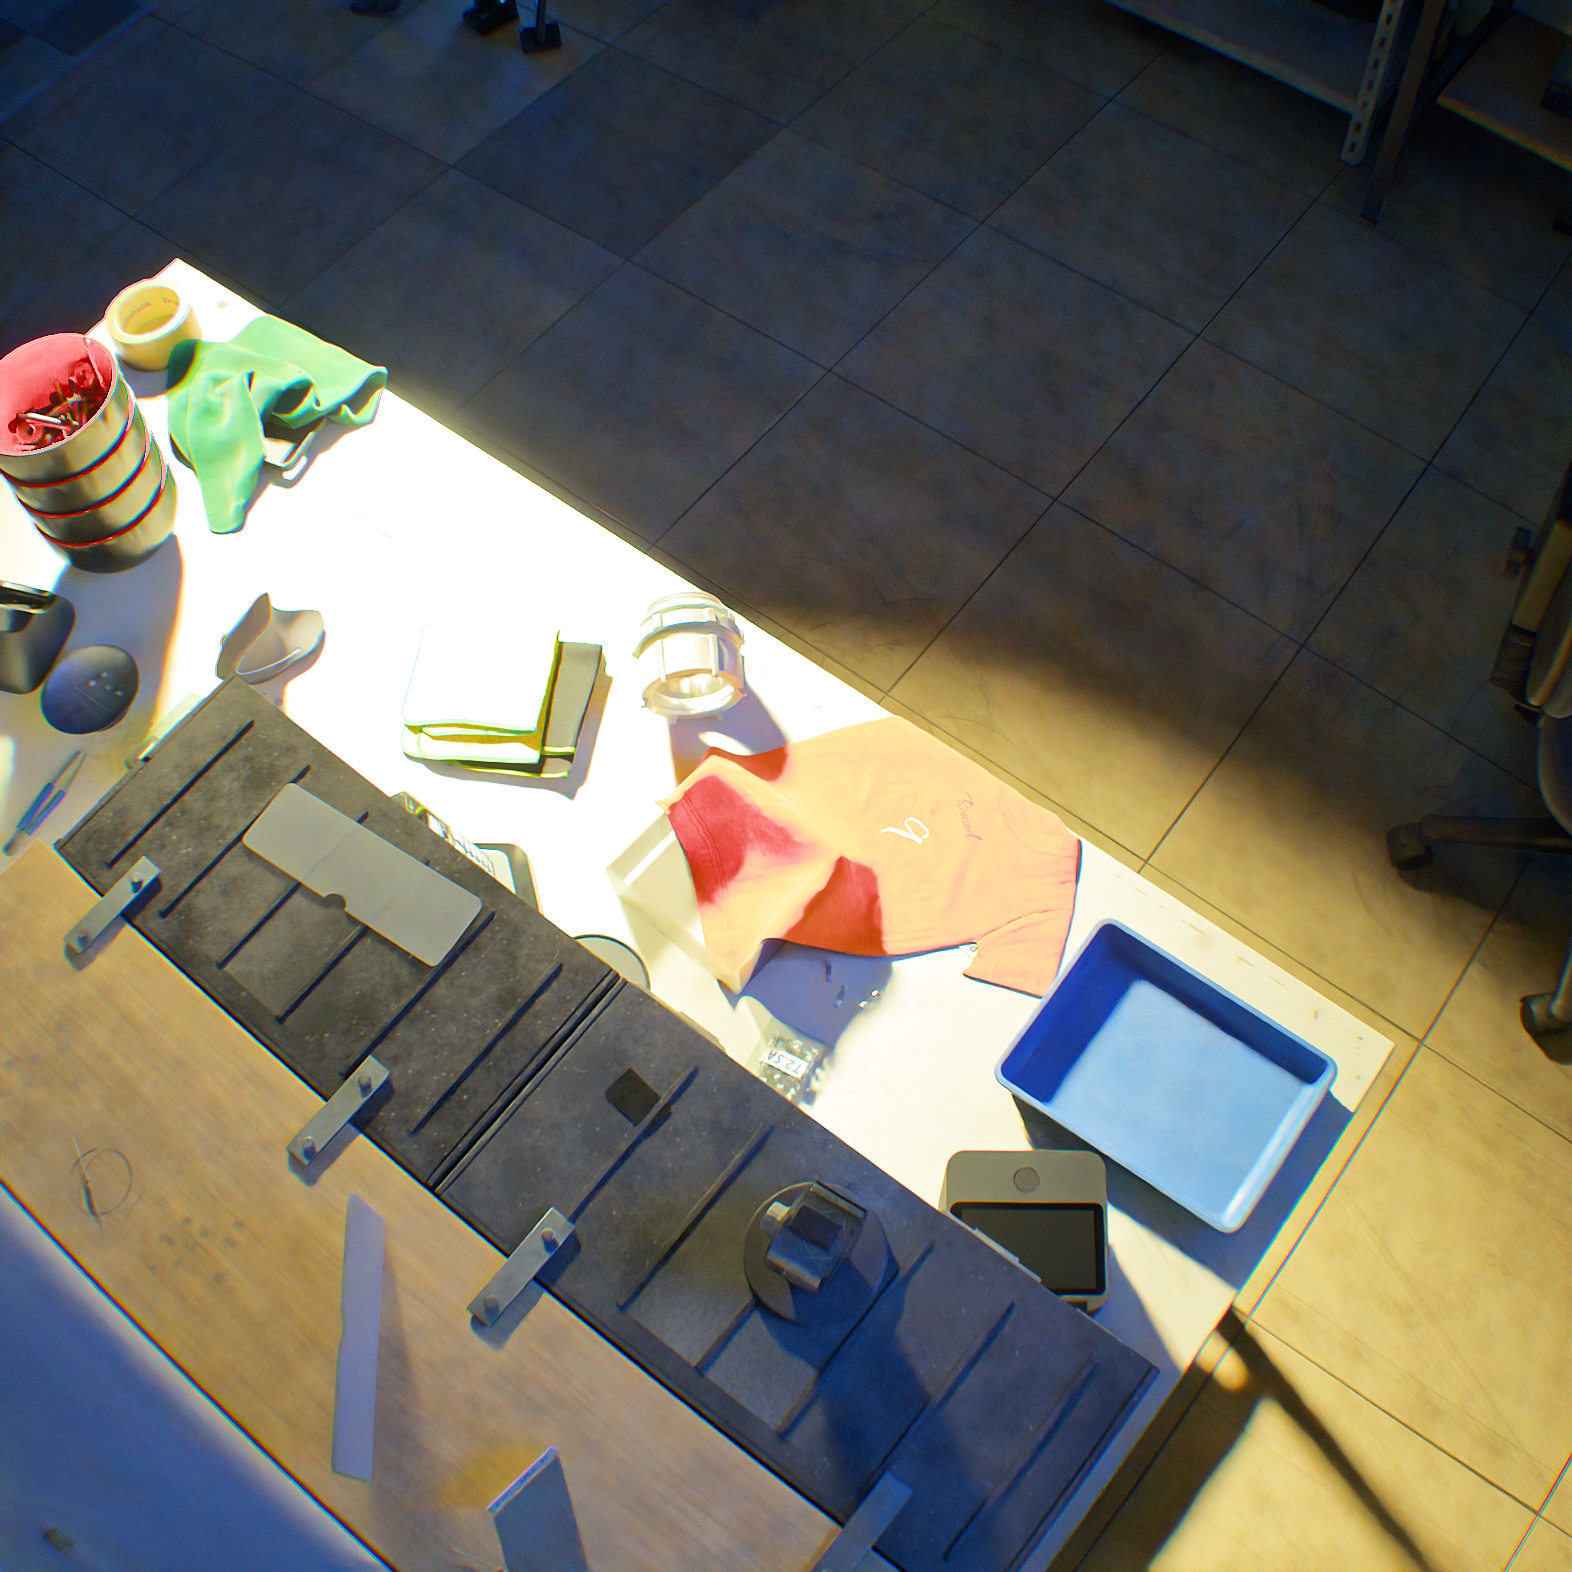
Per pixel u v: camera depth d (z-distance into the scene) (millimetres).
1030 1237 1179
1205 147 2983
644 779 1506
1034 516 2568
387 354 2777
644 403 2701
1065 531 2553
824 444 2648
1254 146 2984
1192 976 1370
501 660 1544
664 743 1524
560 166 2996
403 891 896
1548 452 2614
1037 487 2596
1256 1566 1823
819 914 1390
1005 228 2881
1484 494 2574
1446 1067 2116
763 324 2780
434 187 2982
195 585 1629
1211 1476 1878
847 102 3062
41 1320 614
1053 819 1474
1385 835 2259
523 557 1631
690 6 3228
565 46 3178
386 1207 811
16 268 2938
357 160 3031
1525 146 2663
